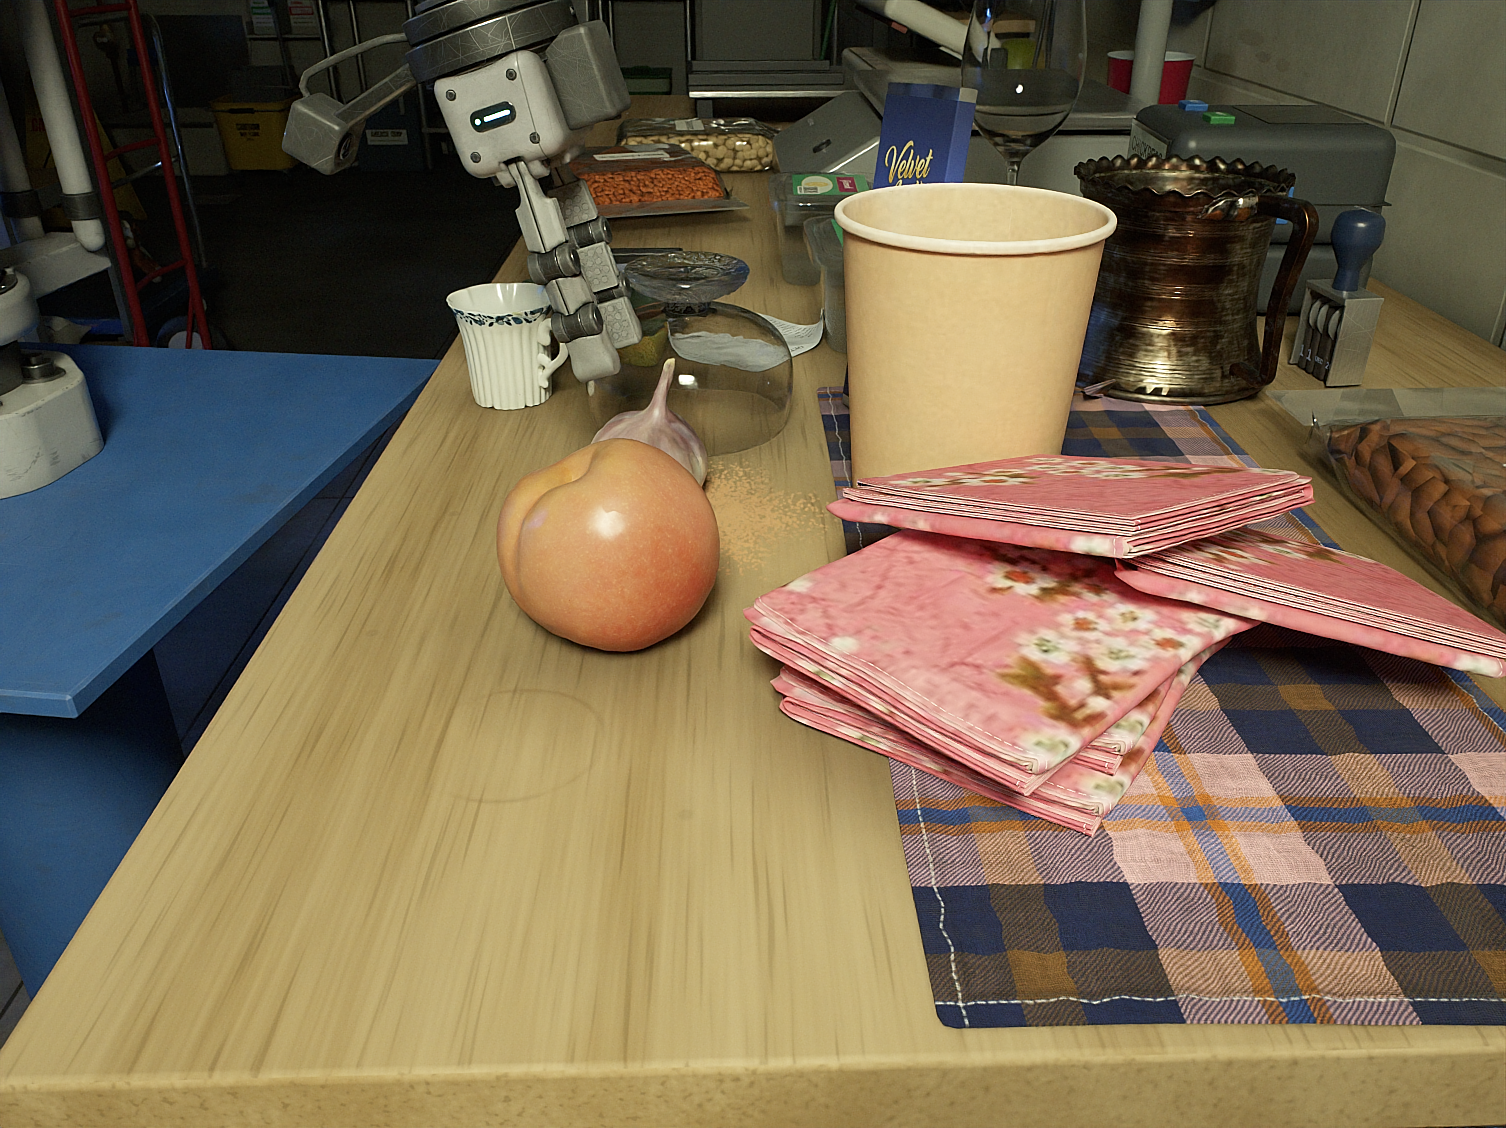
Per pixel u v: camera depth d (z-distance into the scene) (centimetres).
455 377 71.6
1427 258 86.0
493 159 47.0
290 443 71.8
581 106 47.2
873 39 406.7
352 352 356.2
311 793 37.6
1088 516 36.3
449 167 620.8
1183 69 120.0
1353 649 44.8
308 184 580.9
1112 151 99.1
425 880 34.2
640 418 54.2
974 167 99.3
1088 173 70.2
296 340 366.3
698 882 34.1
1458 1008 30.0
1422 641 37.9
